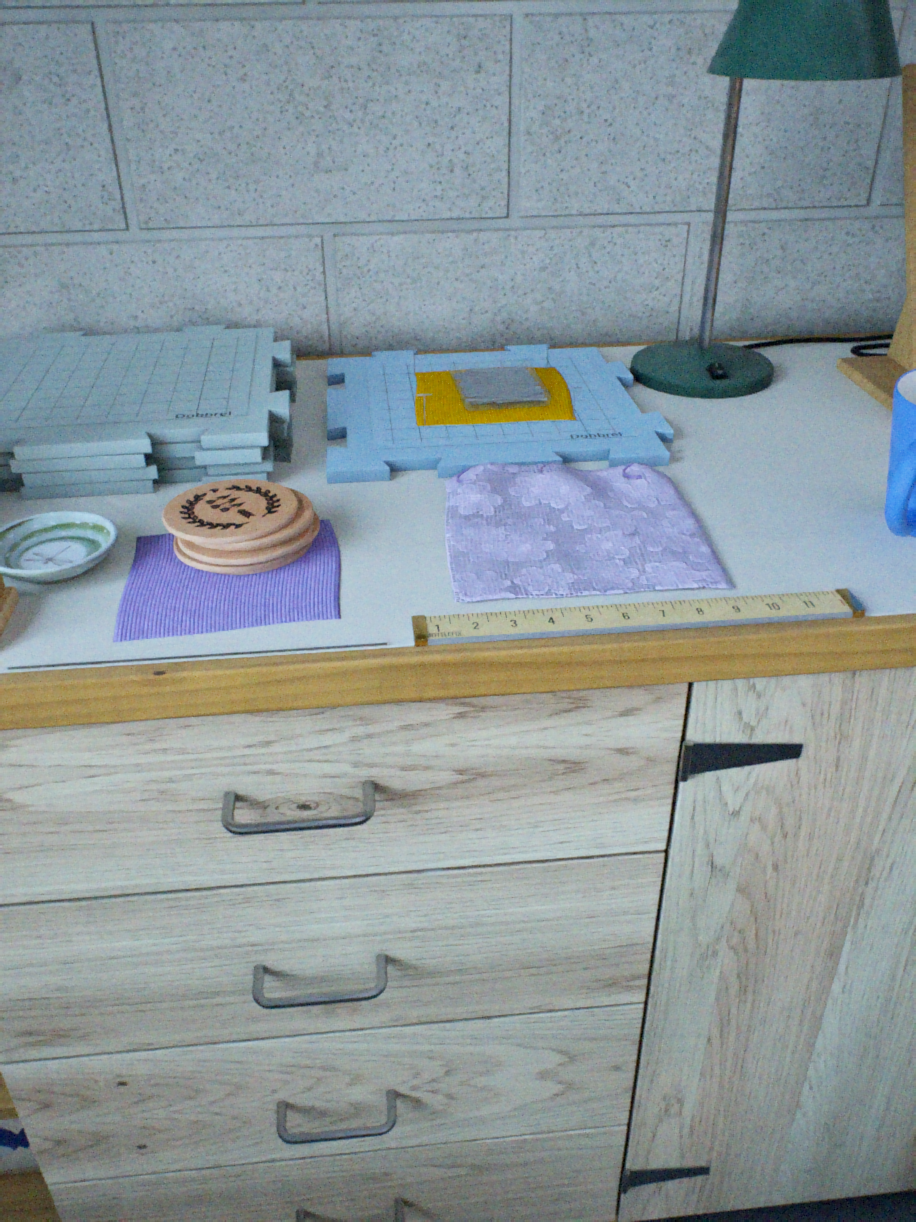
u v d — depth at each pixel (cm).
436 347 118.5
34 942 80.1
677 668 68.3
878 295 120.5
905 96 94.4
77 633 68.6
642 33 103.5
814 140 110.6
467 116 105.9
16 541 77.0
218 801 74.3
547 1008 90.8
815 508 83.1
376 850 78.5
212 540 72.4
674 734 75.3
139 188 106.4
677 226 114.0
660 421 96.0
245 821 75.6
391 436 93.6
